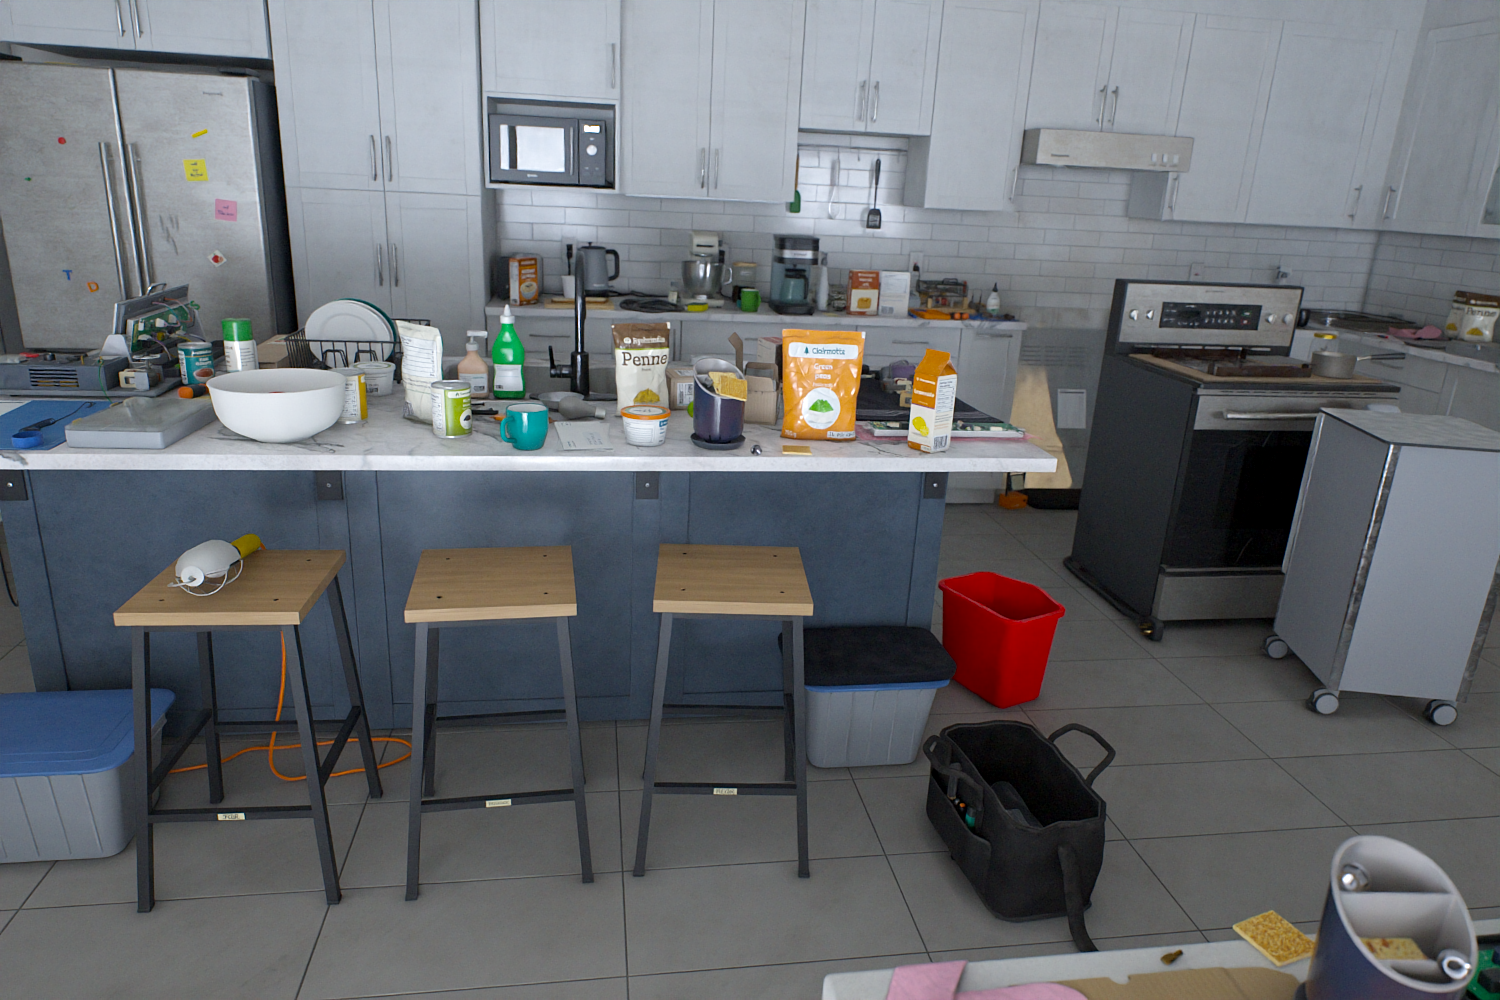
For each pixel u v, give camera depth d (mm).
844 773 2601
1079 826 2058
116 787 2103
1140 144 4498
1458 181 4504
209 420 2144
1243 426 3316
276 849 2207
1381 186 4926
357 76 3845
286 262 4036
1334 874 889
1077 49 4497
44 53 4159
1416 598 2888
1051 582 3957
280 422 1956
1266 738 2877
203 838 2231
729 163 4418
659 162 4370
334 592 2179
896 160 4839
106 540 2428
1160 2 4501
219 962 1891
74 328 3756
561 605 1971
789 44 4301
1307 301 5418
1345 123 4803
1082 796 2185
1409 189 4774
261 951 1922
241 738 2619
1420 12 4702
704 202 4760
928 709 2592
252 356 2388
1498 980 969
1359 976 857
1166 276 5245
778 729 2794
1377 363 4566
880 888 2182
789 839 2329
